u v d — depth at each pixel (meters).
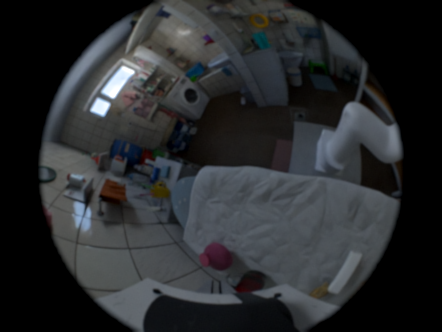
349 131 0.091
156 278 0.144
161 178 0.636
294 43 0.487
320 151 0.255
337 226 0.098
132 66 0.835
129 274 0.103
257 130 1.225
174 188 0.420
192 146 1.932
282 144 1.003
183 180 0.393
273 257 0.159
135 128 1.421
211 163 1.535
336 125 0.620
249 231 0.210
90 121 0.637
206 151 1.663
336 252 0.075
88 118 0.578
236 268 0.192
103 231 0.166
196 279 0.197
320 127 0.294
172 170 0.565
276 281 0.127
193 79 1.545
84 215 0.133
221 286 0.069
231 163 1.335
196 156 1.781
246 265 0.183
